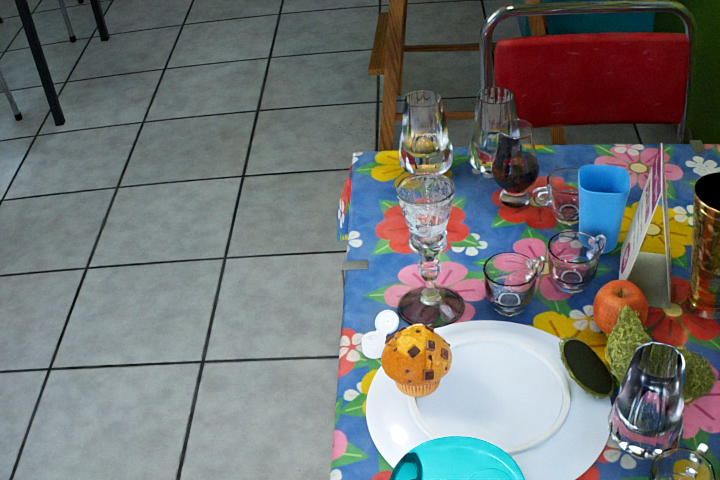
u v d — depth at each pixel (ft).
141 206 8.879
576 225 3.818
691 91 4.859
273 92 9.946
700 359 3.203
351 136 9.083
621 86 4.852
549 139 8.545
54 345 7.752
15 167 9.866
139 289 8.033
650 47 4.656
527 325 3.477
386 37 8.307
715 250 3.079
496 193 4.046
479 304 3.596
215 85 10.286
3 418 7.291
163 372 7.300
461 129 8.872
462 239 3.870
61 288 8.249
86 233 8.747
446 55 9.939
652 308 3.430
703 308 3.328
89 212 8.979
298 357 7.149
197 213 8.632
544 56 4.789
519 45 4.754
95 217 8.900
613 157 4.101
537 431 3.075
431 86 9.517
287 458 6.525
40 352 7.727
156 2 12.316
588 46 4.721
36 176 9.644
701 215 3.028
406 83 9.635
